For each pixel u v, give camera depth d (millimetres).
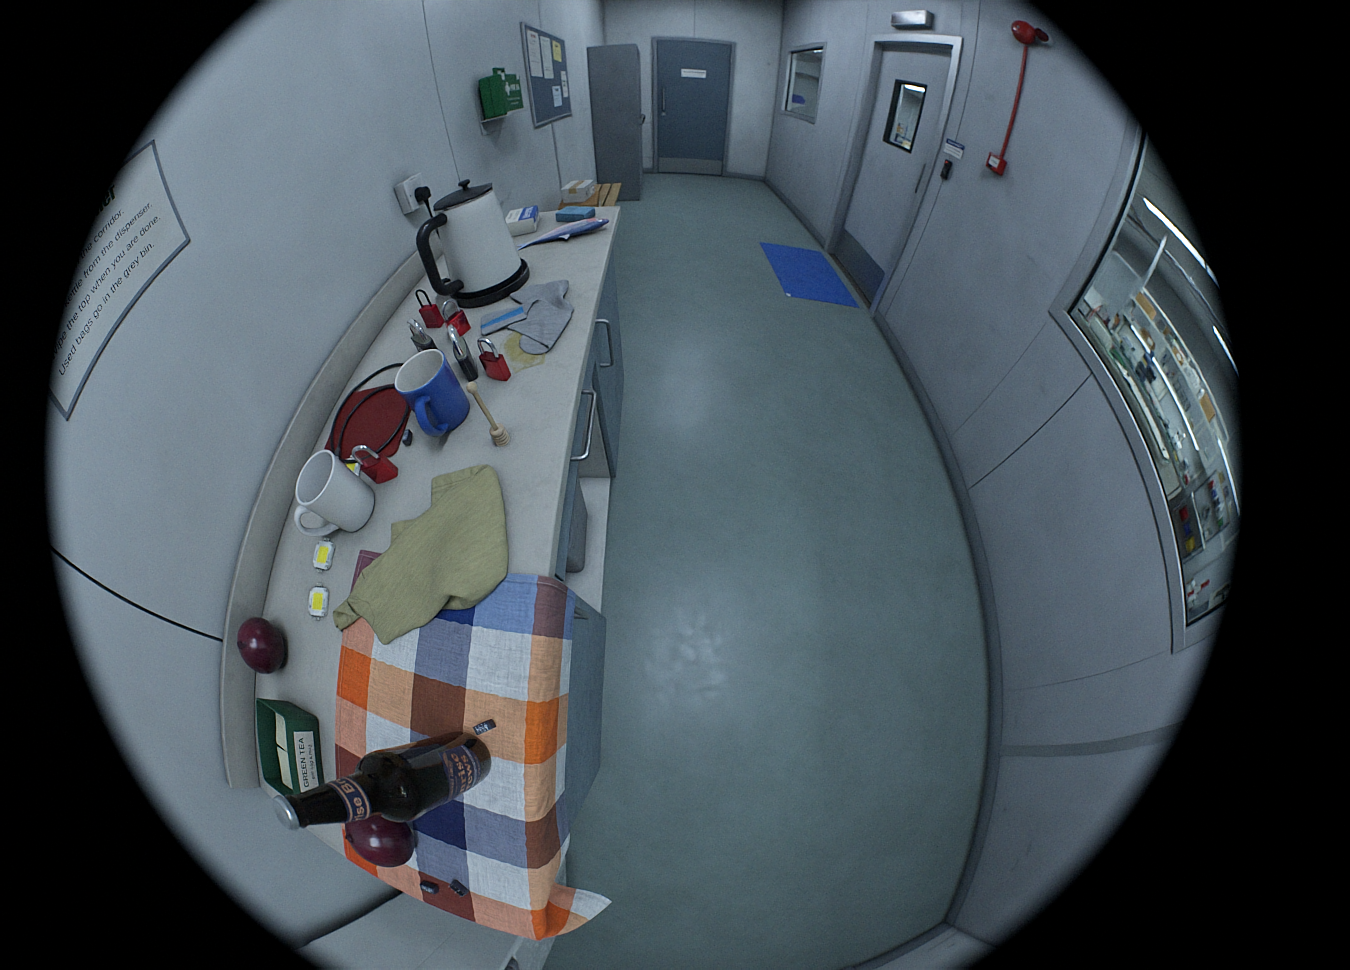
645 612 1135
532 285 630
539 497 396
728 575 1194
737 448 1465
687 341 1819
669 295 2057
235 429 273
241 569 262
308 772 164
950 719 785
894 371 1734
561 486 410
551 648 325
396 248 603
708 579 1189
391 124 407
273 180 203
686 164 3672
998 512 1006
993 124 447
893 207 1548
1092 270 339
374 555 352
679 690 994
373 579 319
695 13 1669
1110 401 386
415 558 337
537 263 686
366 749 224
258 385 313
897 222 1561
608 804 778
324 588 322
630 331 1870
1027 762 387
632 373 1698
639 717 948
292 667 257
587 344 540
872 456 1433
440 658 296
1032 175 414
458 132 669
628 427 1530
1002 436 993
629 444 1485
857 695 924
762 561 1214
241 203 163
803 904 445
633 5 1594
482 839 188
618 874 611
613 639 1088
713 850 662
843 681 960
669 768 850
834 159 1976
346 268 465
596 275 642
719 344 1806
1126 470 325
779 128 2842
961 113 586
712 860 636
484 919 114
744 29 1795
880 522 1266
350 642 292
